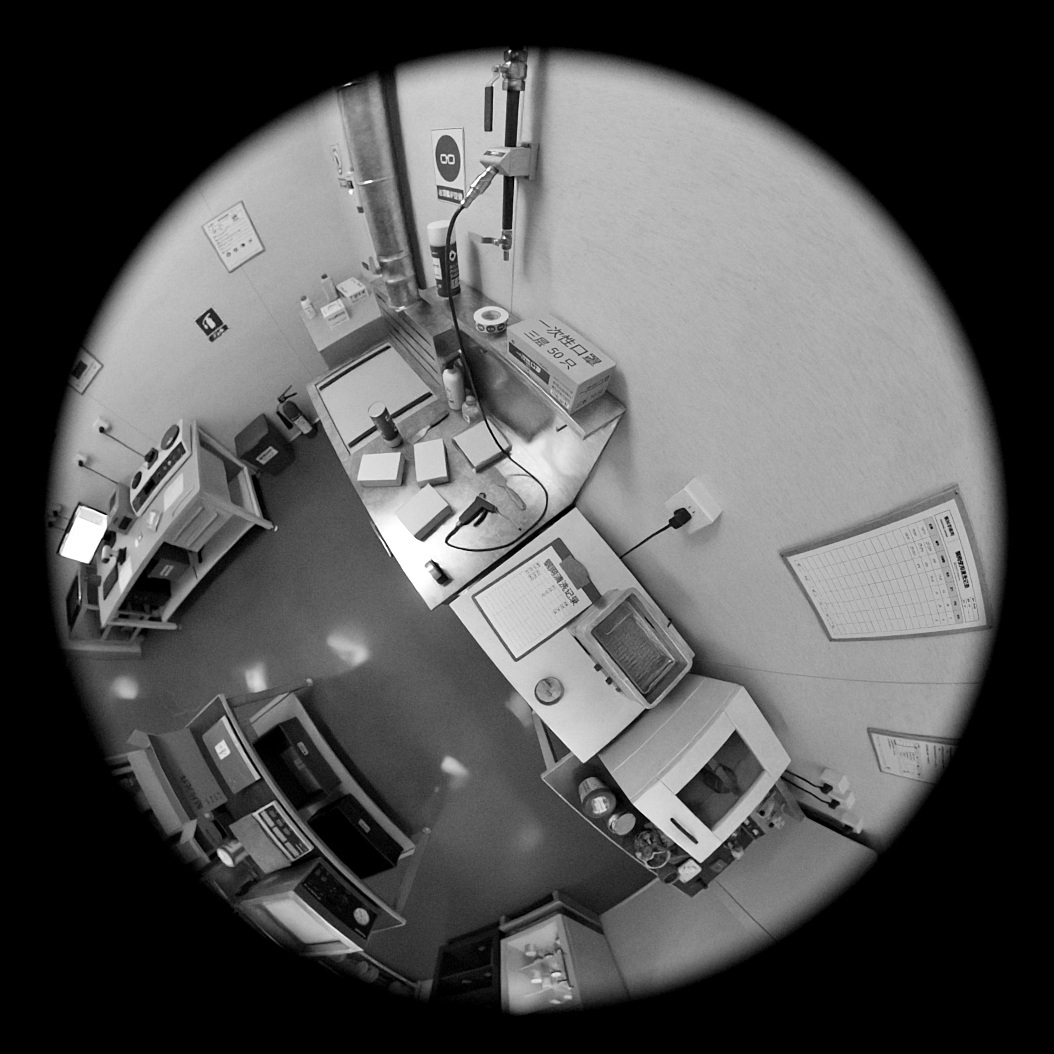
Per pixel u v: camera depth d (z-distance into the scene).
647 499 0.675
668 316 0.337
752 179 0.116
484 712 1.486
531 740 1.453
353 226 0.882
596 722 0.739
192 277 0.546
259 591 1.546
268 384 1.403
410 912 0.932
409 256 0.679
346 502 1.776
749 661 0.650
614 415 0.527
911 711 0.200
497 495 1.000
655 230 0.247
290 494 1.761
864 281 0.106
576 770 0.798
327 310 1.045
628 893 1.080
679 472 0.532
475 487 1.003
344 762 1.298
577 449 0.765
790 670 0.509
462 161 0.315
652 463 0.583
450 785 1.330
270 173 0.421
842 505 0.267
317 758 1.107
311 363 1.544
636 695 0.592
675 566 0.736
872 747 0.297
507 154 0.224
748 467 0.387
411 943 0.789
